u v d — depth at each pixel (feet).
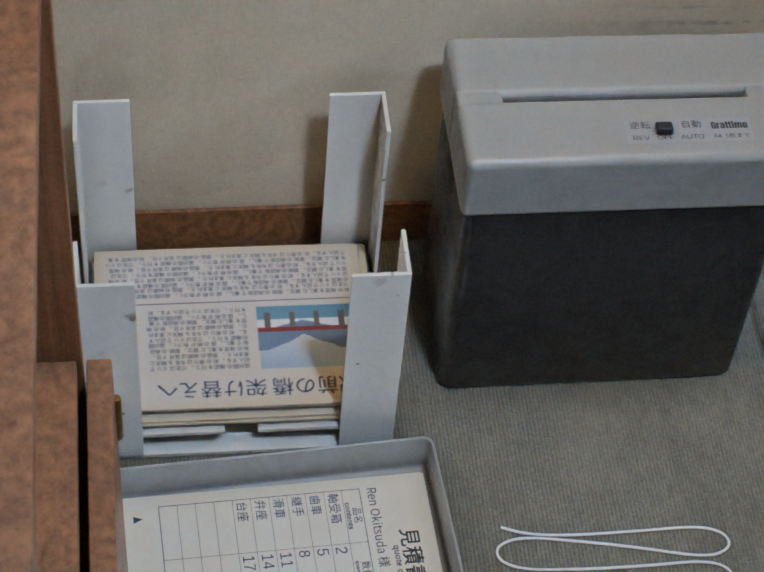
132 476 6.256
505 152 5.851
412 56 6.438
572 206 6.008
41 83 3.814
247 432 6.525
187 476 6.311
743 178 5.990
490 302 6.360
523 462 6.547
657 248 6.234
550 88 6.042
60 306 4.356
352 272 6.760
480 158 5.830
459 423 6.633
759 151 5.931
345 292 6.700
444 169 6.369
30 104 3.352
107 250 6.788
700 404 6.753
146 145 6.631
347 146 6.507
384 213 7.012
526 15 6.346
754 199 6.074
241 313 6.611
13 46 3.440
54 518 4.237
